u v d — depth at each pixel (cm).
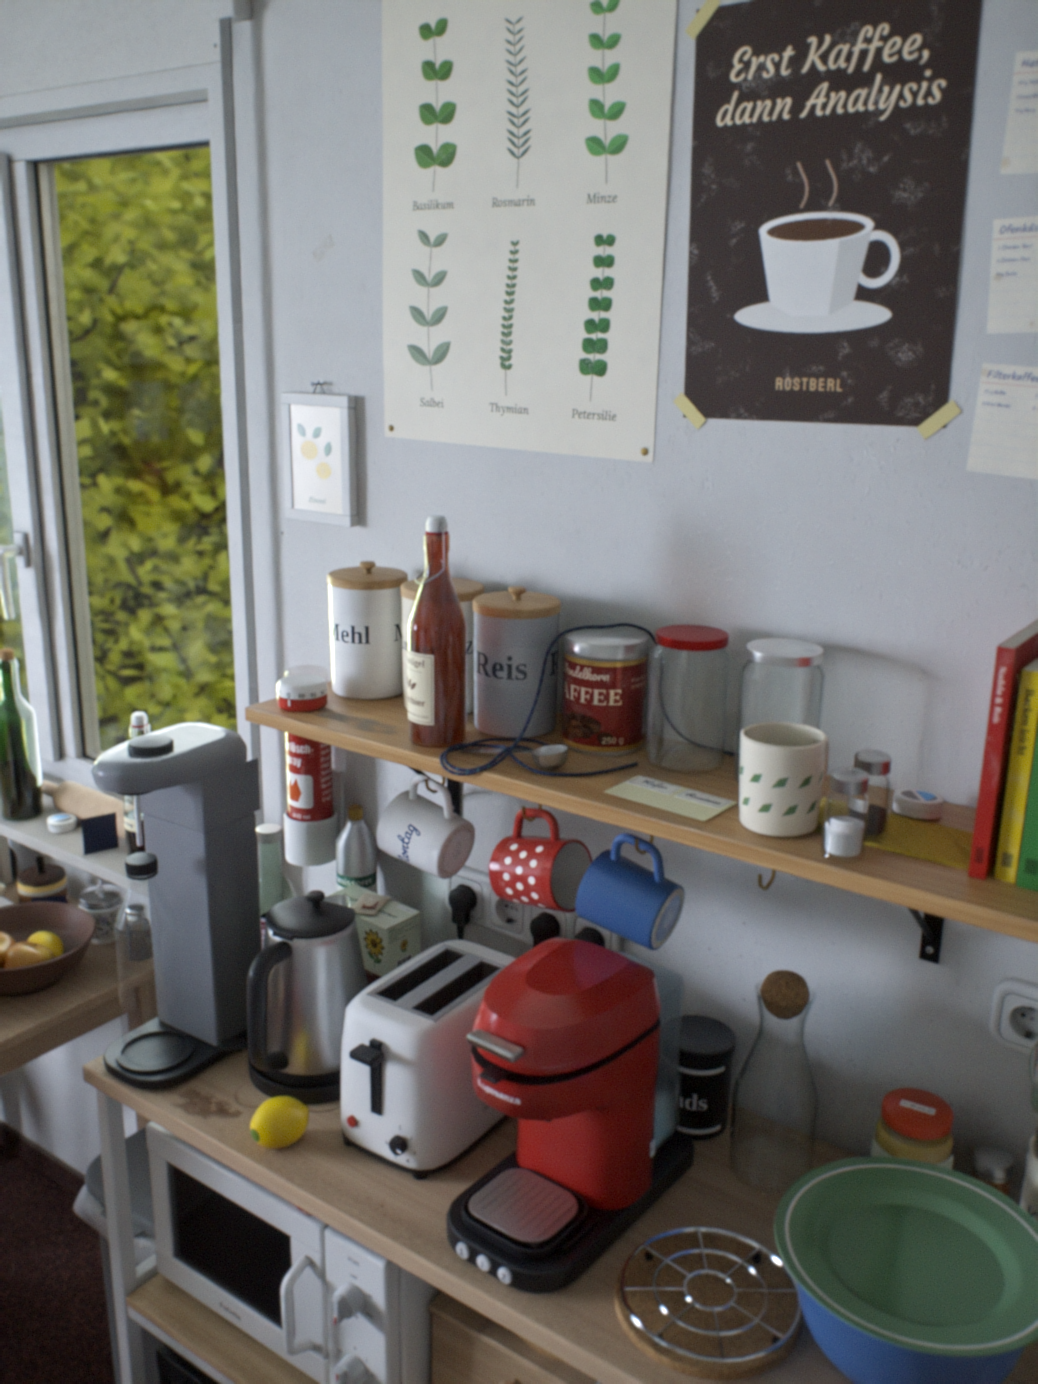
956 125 118.9
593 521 153.0
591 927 165.5
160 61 179.0
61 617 235.5
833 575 136.1
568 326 149.0
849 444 131.9
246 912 165.2
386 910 174.0
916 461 128.2
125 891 231.3
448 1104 142.0
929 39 118.7
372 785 186.1
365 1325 148.6
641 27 135.4
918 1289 112.3
